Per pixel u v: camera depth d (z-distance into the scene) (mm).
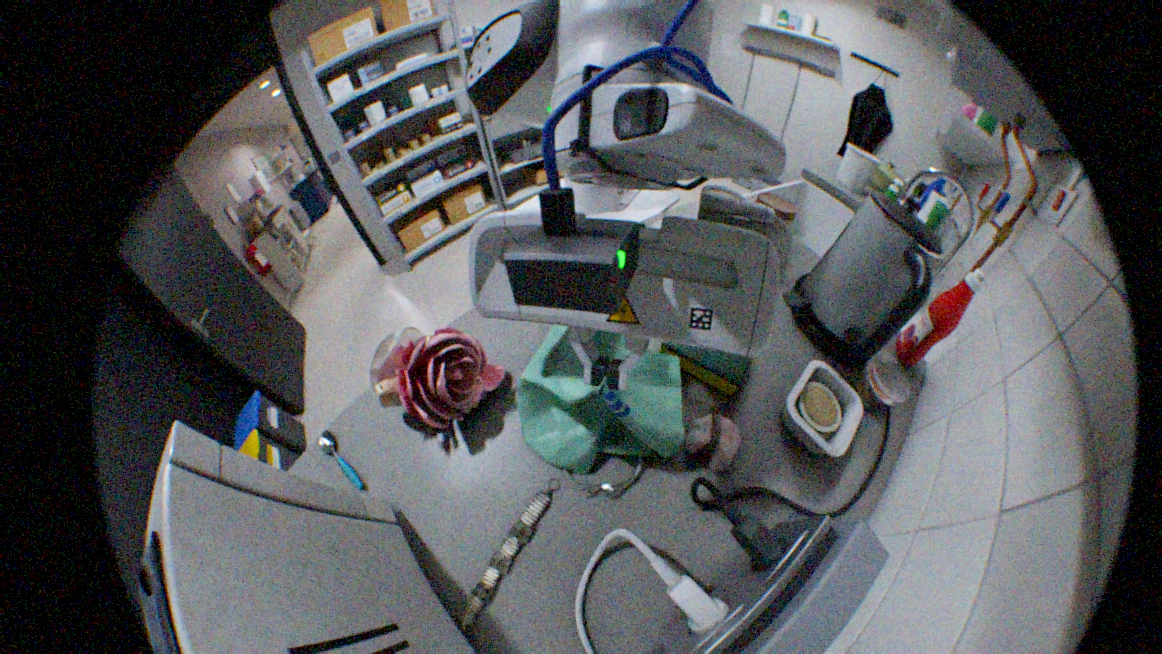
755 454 302
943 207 431
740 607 164
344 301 1714
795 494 281
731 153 76
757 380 340
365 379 1387
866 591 136
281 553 88
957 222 488
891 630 117
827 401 295
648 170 115
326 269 1998
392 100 877
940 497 170
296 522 117
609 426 306
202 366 539
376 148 1098
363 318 1604
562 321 180
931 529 158
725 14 898
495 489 288
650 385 312
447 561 253
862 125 1044
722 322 157
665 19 54
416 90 803
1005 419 116
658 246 142
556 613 237
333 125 595
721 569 253
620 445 291
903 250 192
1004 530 69
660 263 150
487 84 98
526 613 236
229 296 655
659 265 150
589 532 272
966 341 253
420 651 145
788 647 127
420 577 223
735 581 210
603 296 96
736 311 151
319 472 284
